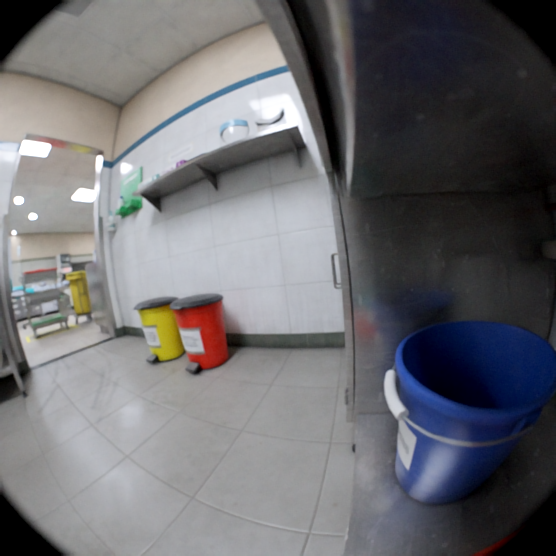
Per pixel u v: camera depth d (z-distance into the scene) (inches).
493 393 7.82
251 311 51.32
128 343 61.22
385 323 14.62
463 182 9.02
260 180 46.38
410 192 12.08
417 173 8.47
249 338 52.56
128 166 61.93
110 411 24.30
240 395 31.64
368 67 2.50
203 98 48.43
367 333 15.15
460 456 4.21
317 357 42.33
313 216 43.74
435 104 3.19
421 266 13.27
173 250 57.32
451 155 5.93
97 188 62.24
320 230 43.67
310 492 12.77
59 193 109.25
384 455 10.55
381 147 6.10
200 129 49.91
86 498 6.57
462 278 12.19
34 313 134.61
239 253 50.38
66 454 11.31
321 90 8.77
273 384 34.25
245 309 51.79
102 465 12.66
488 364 8.81
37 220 127.54
